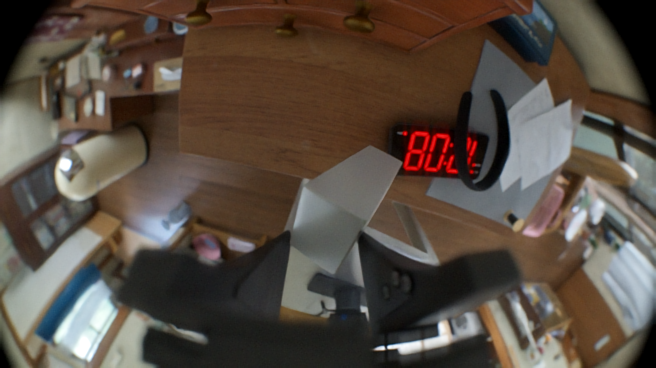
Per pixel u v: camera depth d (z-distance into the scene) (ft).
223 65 0.689
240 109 0.820
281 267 0.402
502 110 0.631
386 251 0.318
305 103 0.803
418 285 0.185
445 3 0.208
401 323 0.221
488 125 0.743
